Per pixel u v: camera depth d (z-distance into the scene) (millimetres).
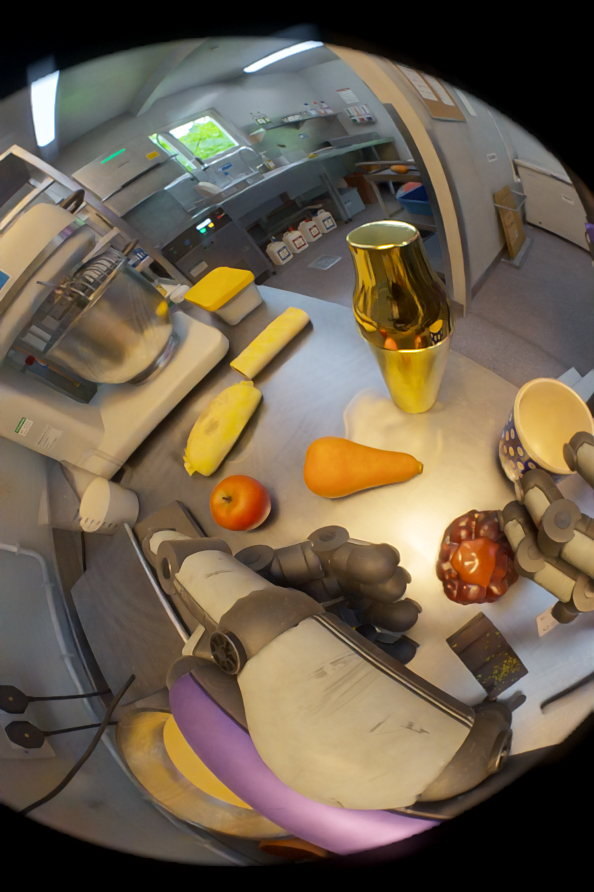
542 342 761
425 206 806
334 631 63
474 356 1004
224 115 1014
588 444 53
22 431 430
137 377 527
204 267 1842
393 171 656
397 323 154
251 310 525
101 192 1039
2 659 215
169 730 210
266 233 2382
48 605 381
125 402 542
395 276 128
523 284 858
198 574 102
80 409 553
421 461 254
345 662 52
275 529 315
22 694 162
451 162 358
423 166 417
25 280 263
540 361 763
